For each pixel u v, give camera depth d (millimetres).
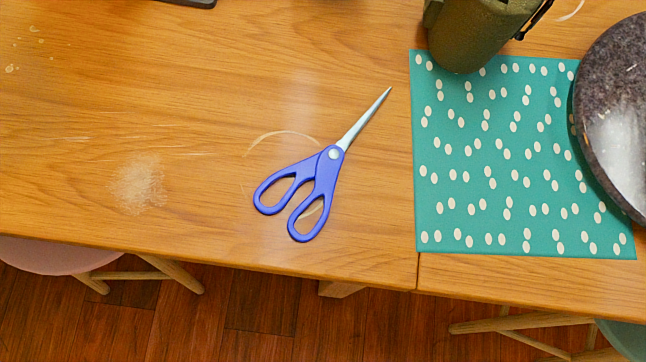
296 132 541
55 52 546
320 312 1364
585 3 619
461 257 516
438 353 1358
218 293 1358
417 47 583
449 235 521
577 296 513
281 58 565
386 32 585
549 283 515
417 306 1389
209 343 1320
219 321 1338
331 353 1336
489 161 548
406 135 550
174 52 557
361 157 538
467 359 1359
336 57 571
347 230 514
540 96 576
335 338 1348
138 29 561
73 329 1304
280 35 573
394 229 518
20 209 495
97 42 553
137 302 1335
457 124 558
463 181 539
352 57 572
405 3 599
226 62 558
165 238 498
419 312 1385
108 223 498
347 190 527
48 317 1307
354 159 537
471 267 513
